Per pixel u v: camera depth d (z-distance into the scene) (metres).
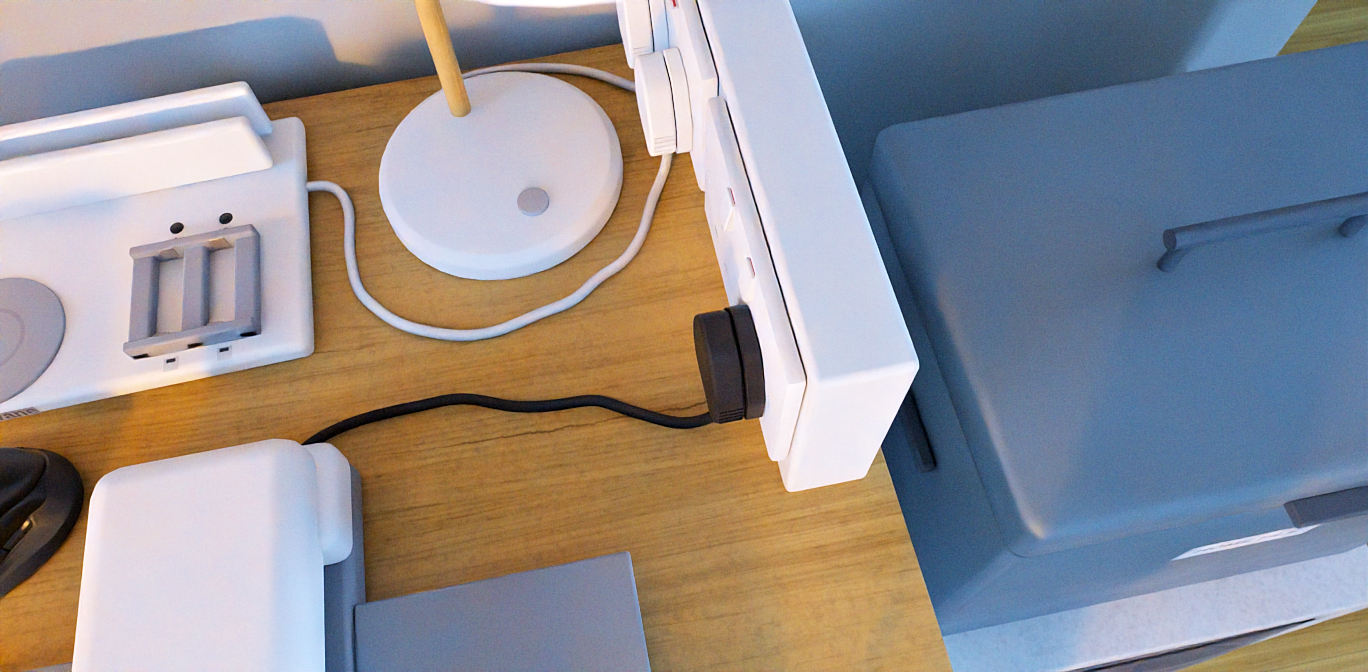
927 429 0.584
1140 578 0.641
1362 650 1.096
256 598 0.369
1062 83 0.760
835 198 0.379
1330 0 1.586
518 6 0.585
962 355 0.506
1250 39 0.756
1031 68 0.736
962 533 0.555
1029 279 0.523
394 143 0.542
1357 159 0.553
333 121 0.577
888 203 0.579
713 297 0.506
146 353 0.479
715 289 0.509
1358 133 0.562
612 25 0.614
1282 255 0.524
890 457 0.678
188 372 0.482
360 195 0.549
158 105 0.515
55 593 0.443
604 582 0.412
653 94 0.460
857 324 0.351
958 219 0.544
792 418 0.376
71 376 0.481
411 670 0.398
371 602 0.413
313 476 0.409
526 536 0.448
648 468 0.462
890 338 0.348
